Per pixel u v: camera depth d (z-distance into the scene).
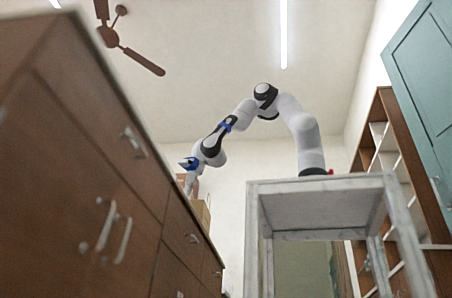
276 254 6.066
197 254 1.380
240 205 3.724
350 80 3.358
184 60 3.281
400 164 1.750
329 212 1.119
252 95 3.635
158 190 0.958
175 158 4.341
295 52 3.111
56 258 0.507
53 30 0.537
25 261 0.445
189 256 1.257
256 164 4.053
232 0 2.713
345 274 3.104
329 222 1.192
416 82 1.626
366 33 2.890
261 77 3.404
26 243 0.448
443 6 1.518
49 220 0.496
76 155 0.570
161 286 0.948
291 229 1.275
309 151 1.214
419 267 0.732
